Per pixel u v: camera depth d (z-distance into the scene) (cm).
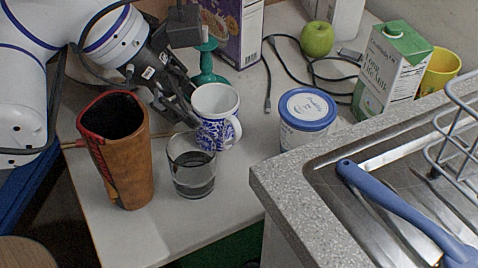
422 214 46.9
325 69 96.5
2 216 130.3
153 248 66.1
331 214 50.5
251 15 87.3
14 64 53.0
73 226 153.3
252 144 80.8
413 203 52.2
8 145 50.2
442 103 63.8
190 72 95.3
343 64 97.8
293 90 74.4
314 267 47.3
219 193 73.1
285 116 70.0
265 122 84.9
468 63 94.3
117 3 54.6
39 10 56.0
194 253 122.6
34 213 156.8
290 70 96.2
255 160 78.2
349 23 100.2
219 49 97.2
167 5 106.3
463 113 62.1
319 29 97.4
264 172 54.6
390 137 58.7
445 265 43.4
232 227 68.9
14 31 56.8
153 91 68.1
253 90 91.4
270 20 109.9
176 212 70.4
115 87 80.6
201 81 87.2
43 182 166.3
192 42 62.8
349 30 101.7
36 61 57.0
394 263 46.2
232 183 74.5
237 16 86.2
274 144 80.9
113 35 60.1
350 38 103.5
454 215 51.2
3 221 130.4
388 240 48.1
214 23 93.8
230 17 88.2
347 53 99.1
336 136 59.1
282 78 94.2
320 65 97.5
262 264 75.6
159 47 65.6
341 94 90.0
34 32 57.3
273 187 53.0
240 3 83.6
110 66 63.8
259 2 86.7
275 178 54.0
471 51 92.7
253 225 127.9
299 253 49.8
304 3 112.4
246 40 90.7
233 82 93.1
